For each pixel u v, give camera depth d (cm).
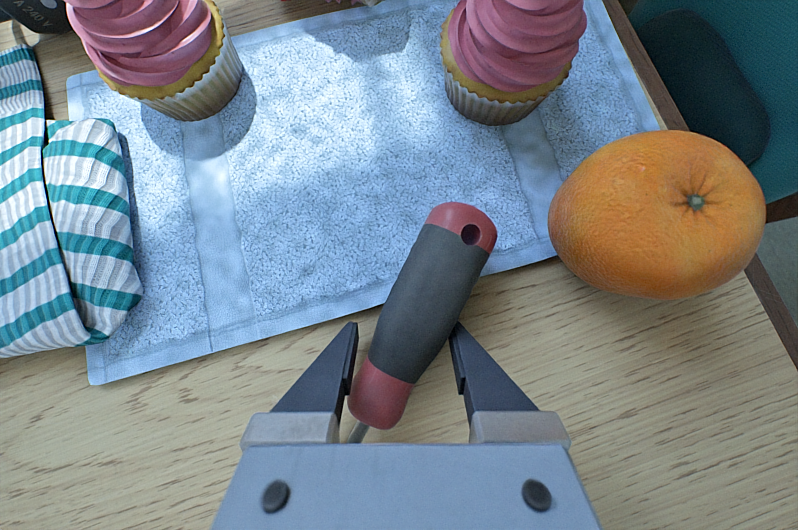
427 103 17.2
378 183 16.5
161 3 12.6
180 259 15.9
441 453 8.0
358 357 15.4
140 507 14.3
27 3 16.6
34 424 15.0
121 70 13.5
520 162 16.6
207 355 15.5
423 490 7.2
